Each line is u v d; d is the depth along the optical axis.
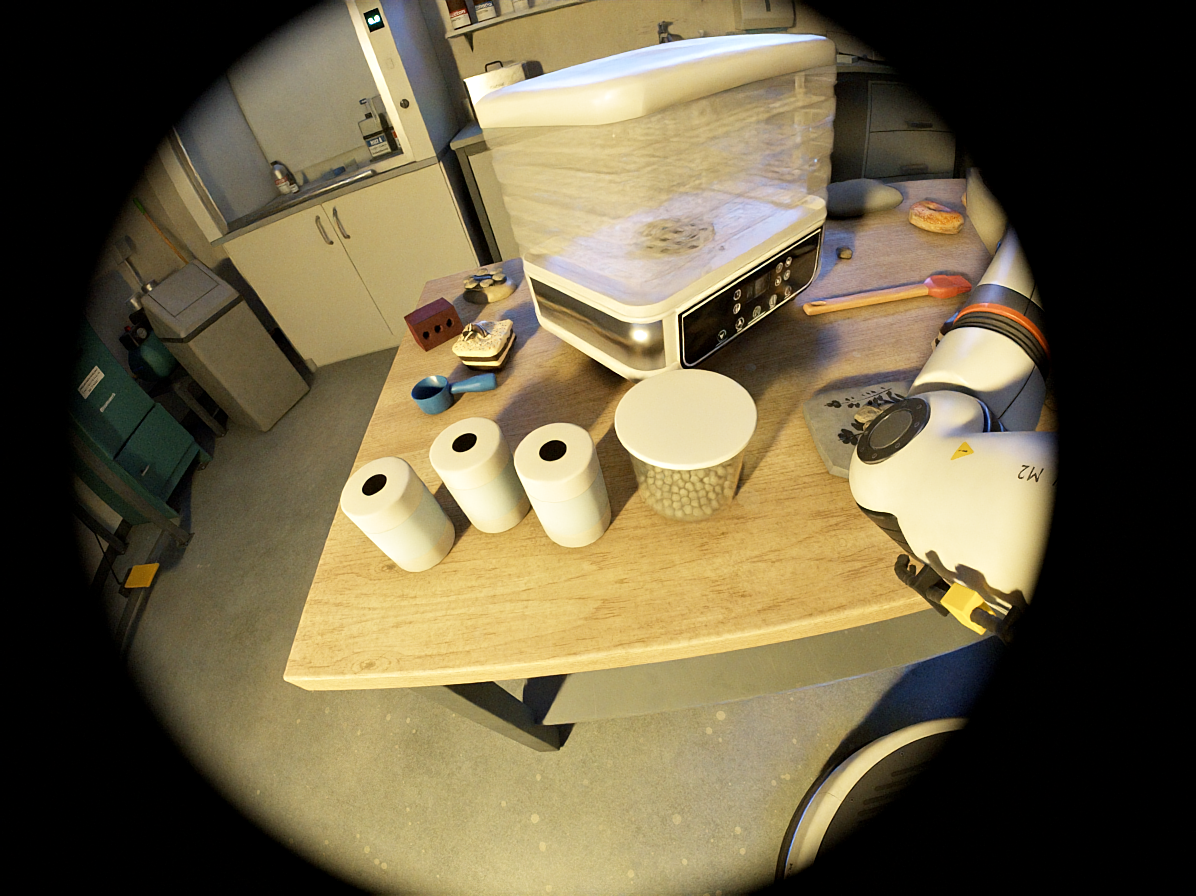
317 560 1.493
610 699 0.799
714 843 0.745
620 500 0.420
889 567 0.315
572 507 0.349
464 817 0.873
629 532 0.394
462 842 0.836
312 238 1.930
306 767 1.004
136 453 1.674
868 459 0.234
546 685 0.843
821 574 0.327
